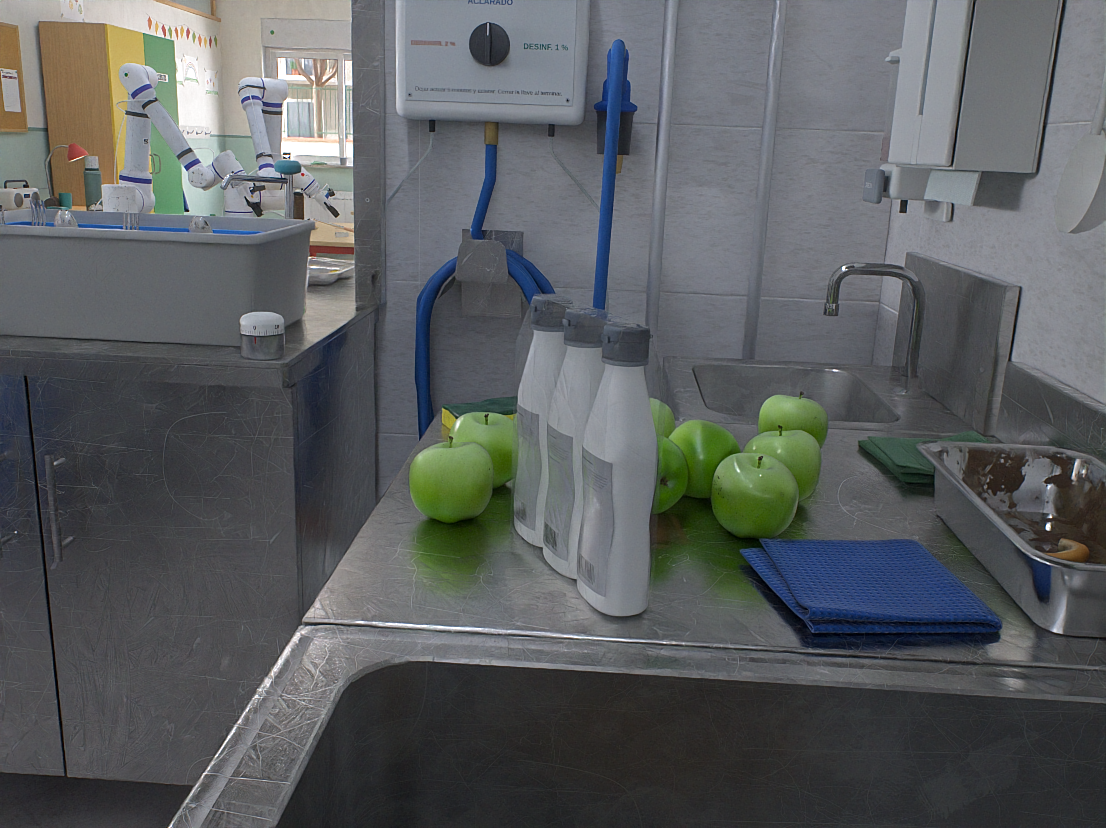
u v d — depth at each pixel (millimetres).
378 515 945
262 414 1492
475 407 1245
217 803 530
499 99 1785
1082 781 682
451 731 700
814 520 976
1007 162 1256
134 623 1594
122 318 1521
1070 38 1191
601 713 691
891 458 1147
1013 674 694
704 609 776
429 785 710
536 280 1927
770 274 1955
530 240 1965
